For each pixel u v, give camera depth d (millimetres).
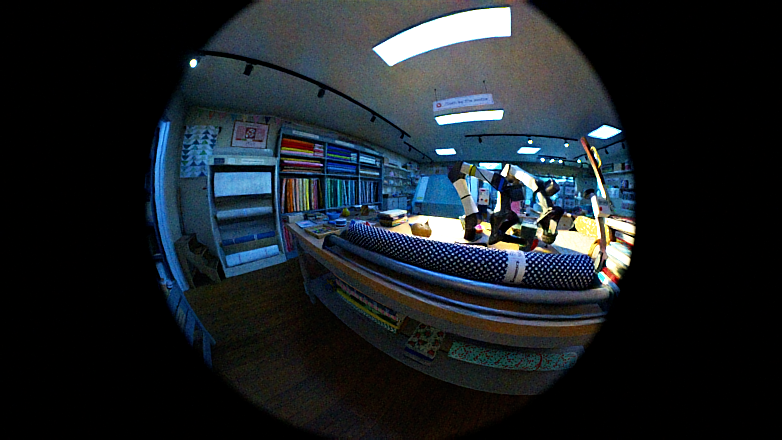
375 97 1621
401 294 310
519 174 563
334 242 538
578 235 411
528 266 196
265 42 384
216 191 903
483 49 600
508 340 194
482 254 271
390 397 307
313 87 1228
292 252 1876
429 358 374
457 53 742
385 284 346
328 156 2389
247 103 1047
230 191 1072
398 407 240
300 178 1991
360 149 3000
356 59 905
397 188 5089
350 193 2953
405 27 548
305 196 2103
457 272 293
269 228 1780
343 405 224
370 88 1412
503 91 1061
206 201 894
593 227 278
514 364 214
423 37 617
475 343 466
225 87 571
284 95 1214
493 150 3453
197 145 637
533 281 179
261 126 1453
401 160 5197
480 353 347
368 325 683
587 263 98
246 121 1223
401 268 355
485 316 196
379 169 3781
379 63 985
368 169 3356
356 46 739
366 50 800
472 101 1153
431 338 466
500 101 1273
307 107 1647
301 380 311
